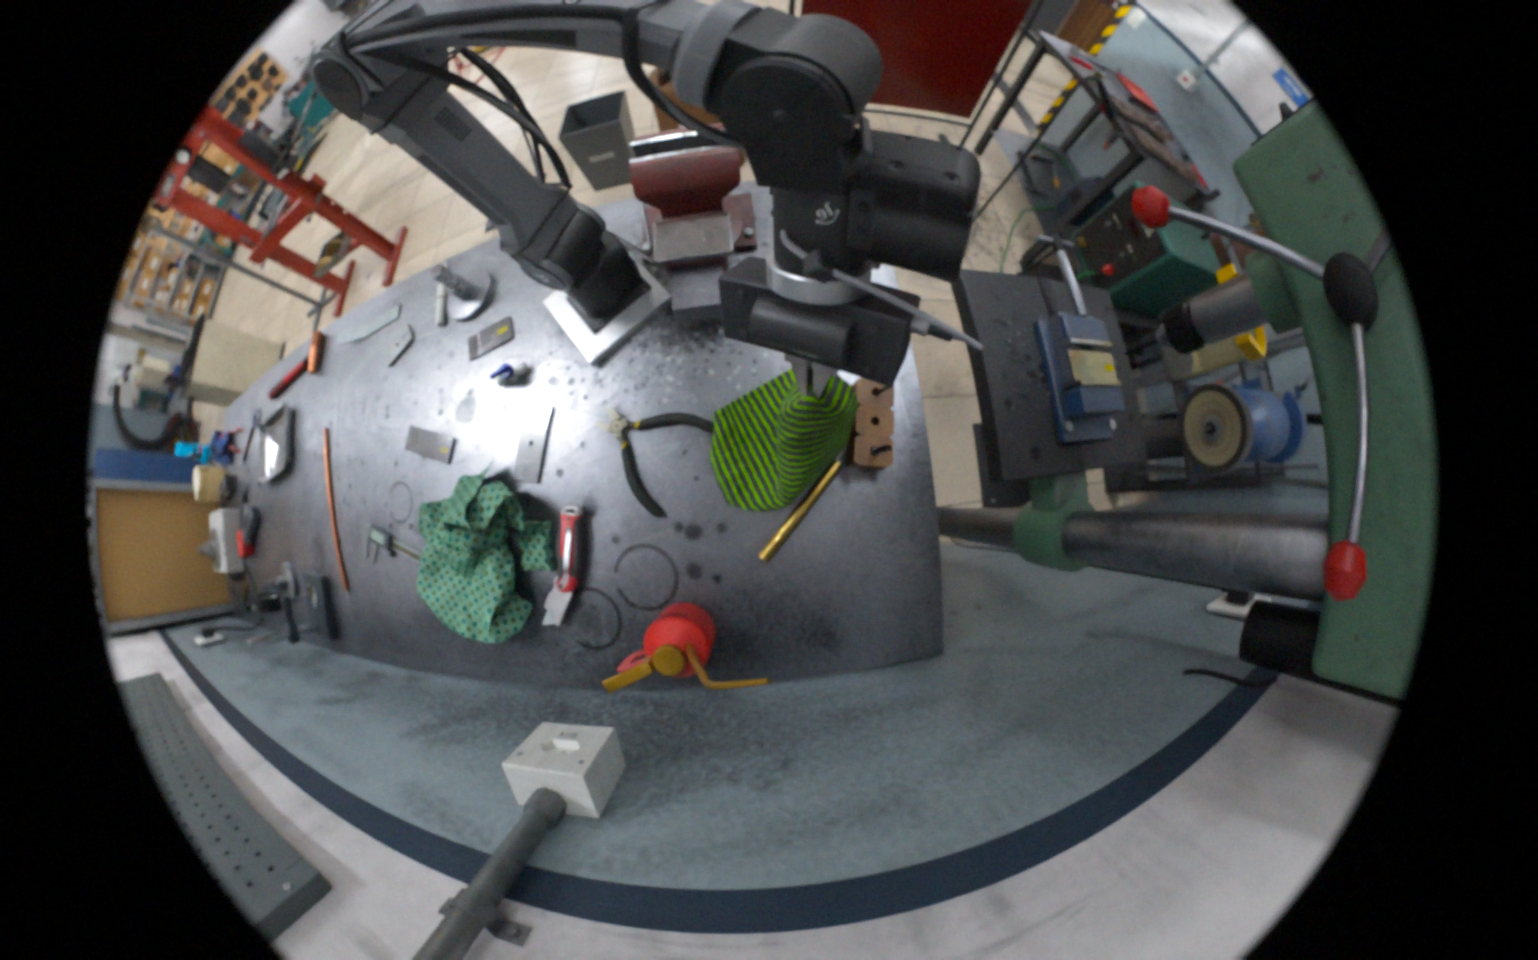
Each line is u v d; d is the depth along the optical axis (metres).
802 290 0.205
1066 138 1.150
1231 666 0.184
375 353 0.467
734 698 0.424
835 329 0.217
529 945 0.088
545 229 0.283
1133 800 0.128
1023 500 1.345
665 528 0.459
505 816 0.196
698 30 0.077
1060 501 0.448
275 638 0.310
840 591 0.458
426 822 0.159
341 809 0.125
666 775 0.278
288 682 0.277
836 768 0.273
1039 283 0.424
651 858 0.178
